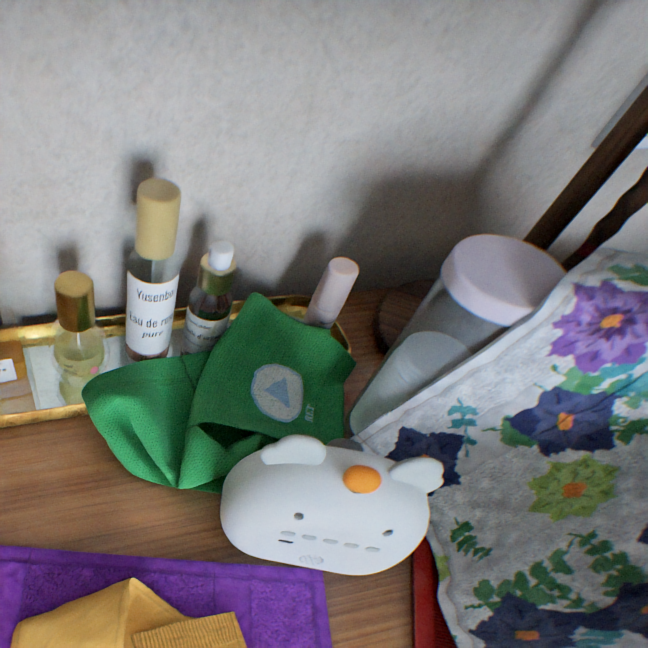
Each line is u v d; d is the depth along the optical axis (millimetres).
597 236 309
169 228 295
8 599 302
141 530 335
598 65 340
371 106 328
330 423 387
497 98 344
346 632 310
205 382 359
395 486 251
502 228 453
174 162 330
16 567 312
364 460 255
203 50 279
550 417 275
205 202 361
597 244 313
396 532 255
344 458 254
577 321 241
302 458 251
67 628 283
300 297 441
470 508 319
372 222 412
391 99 327
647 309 232
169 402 371
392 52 303
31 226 345
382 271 465
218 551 331
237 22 271
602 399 257
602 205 457
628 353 238
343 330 445
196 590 312
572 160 405
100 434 372
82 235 360
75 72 274
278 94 308
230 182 352
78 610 287
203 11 264
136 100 293
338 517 251
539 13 303
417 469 243
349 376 417
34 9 247
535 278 257
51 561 316
